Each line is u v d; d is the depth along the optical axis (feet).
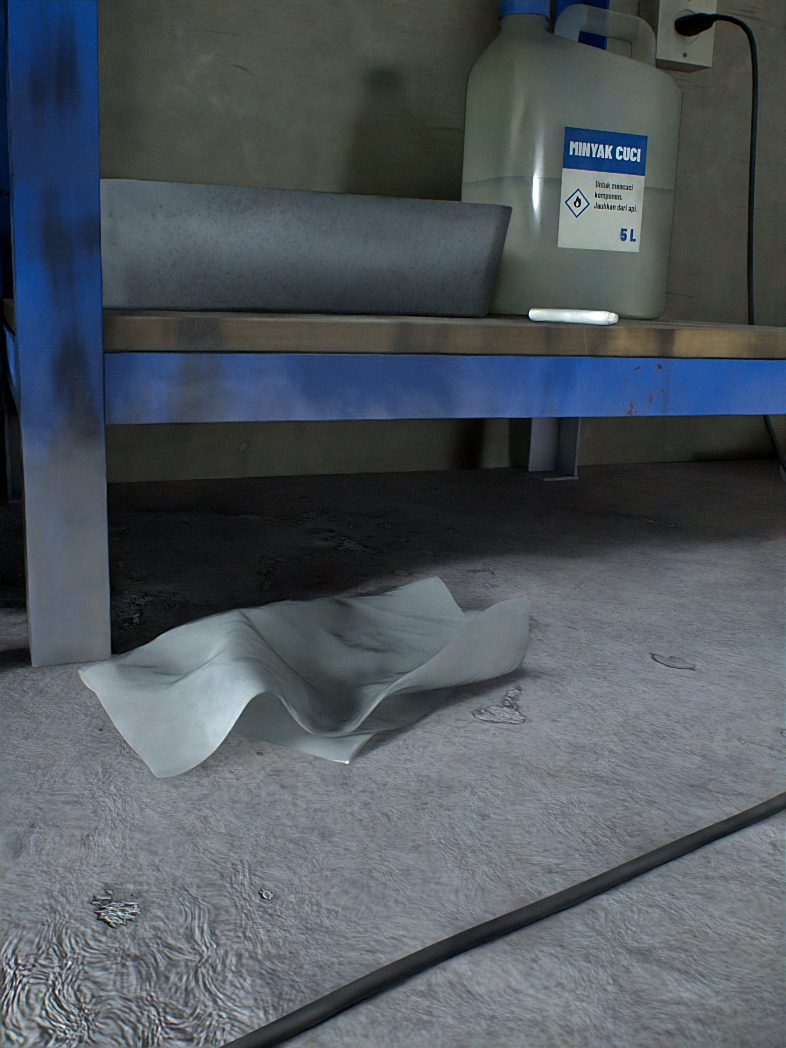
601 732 1.718
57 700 1.770
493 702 1.831
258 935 1.144
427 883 1.259
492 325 2.130
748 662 2.077
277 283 2.371
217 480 3.828
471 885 1.258
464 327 2.106
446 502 3.570
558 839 1.372
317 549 2.865
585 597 2.494
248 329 1.941
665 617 2.357
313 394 2.003
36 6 1.674
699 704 1.851
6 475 3.317
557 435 4.197
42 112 1.714
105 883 1.232
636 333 2.264
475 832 1.384
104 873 1.254
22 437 1.819
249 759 1.576
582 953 1.131
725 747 1.674
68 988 1.043
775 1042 0.997
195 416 1.926
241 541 2.925
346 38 3.671
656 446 4.570
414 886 1.252
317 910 1.196
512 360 2.149
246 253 2.320
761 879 1.288
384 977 1.054
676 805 1.475
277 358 1.961
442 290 2.528
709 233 4.430
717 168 4.373
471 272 2.539
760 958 1.129
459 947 1.114
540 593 2.515
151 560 2.691
